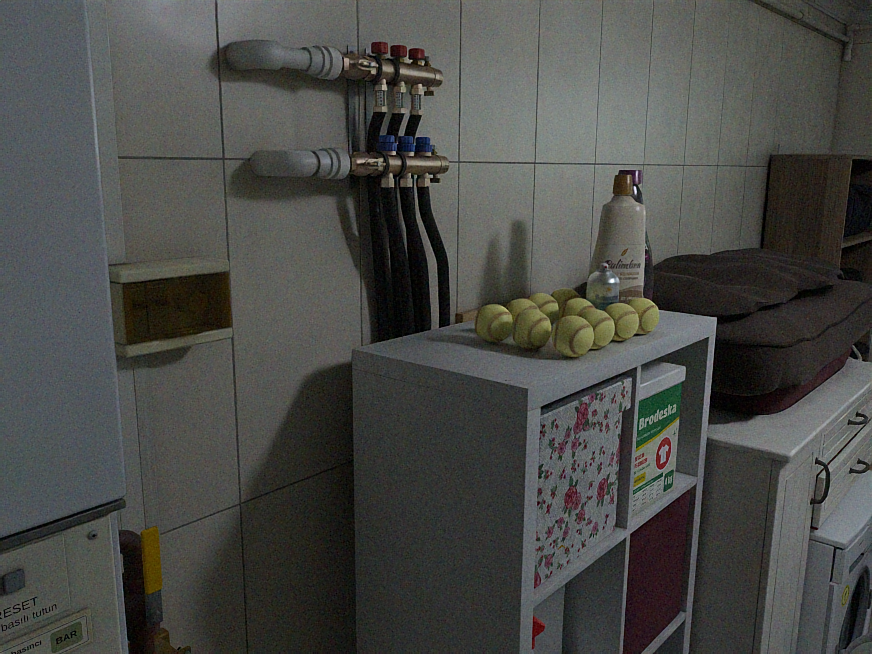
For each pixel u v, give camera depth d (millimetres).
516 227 1901
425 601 1388
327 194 1422
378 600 1474
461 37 1645
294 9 1309
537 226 1972
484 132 1751
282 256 1363
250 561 1405
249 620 1423
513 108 1823
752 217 3193
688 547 1824
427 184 1488
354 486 1468
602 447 1412
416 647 1423
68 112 589
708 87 2666
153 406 1211
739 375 1801
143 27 1113
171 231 1192
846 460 2161
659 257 2557
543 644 1543
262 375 1366
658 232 2525
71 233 603
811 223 3150
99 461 647
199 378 1268
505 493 1226
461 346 1435
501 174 1823
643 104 2319
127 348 1081
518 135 1853
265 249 1333
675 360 1773
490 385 1213
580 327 1323
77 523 648
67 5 577
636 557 1596
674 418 1654
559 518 1325
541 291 2030
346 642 1637
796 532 1918
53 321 602
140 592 812
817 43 3530
